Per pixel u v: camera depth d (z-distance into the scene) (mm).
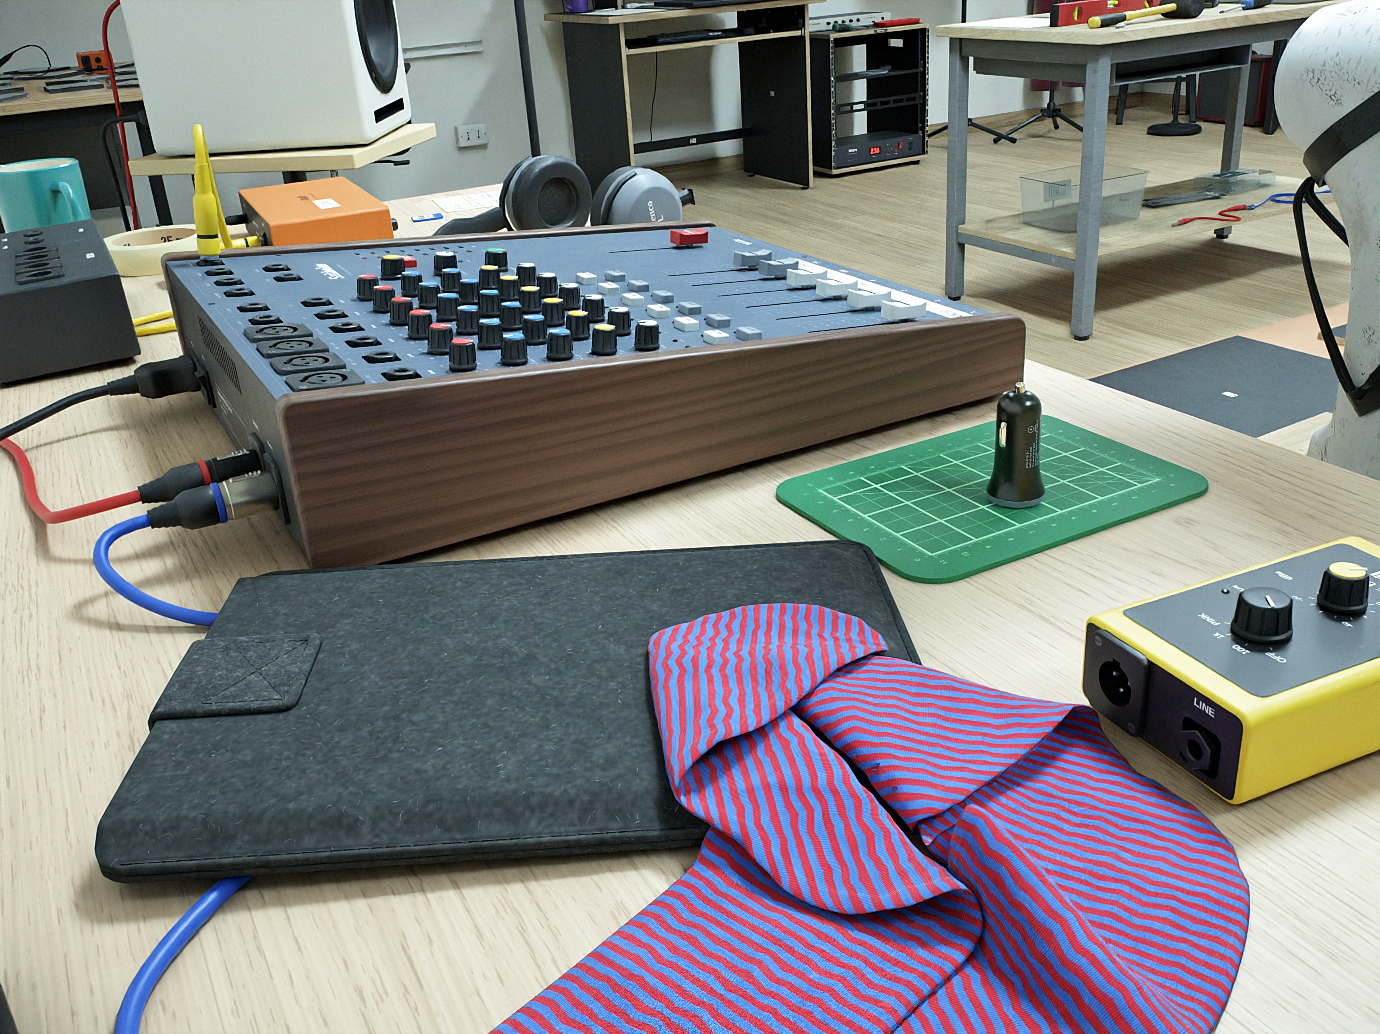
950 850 360
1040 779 414
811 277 791
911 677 436
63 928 382
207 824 395
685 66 5623
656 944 355
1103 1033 310
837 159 5539
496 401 583
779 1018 327
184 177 4800
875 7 5983
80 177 1247
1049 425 694
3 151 4058
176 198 4811
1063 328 3374
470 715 443
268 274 796
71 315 895
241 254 847
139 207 4760
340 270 813
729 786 397
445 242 911
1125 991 313
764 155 5589
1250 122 6062
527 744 426
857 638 477
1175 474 624
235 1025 343
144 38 1461
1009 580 543
